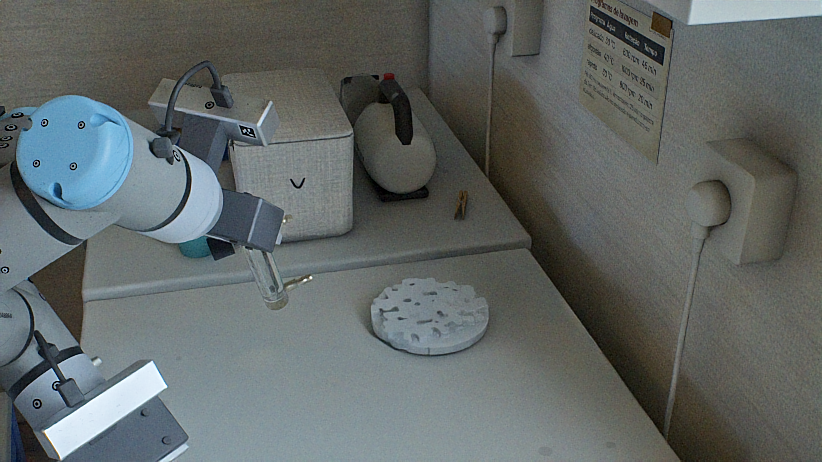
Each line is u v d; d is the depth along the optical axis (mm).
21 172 520
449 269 1156
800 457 809
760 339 848
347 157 1168
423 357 995
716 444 946
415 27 1860
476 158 1648
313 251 1193
